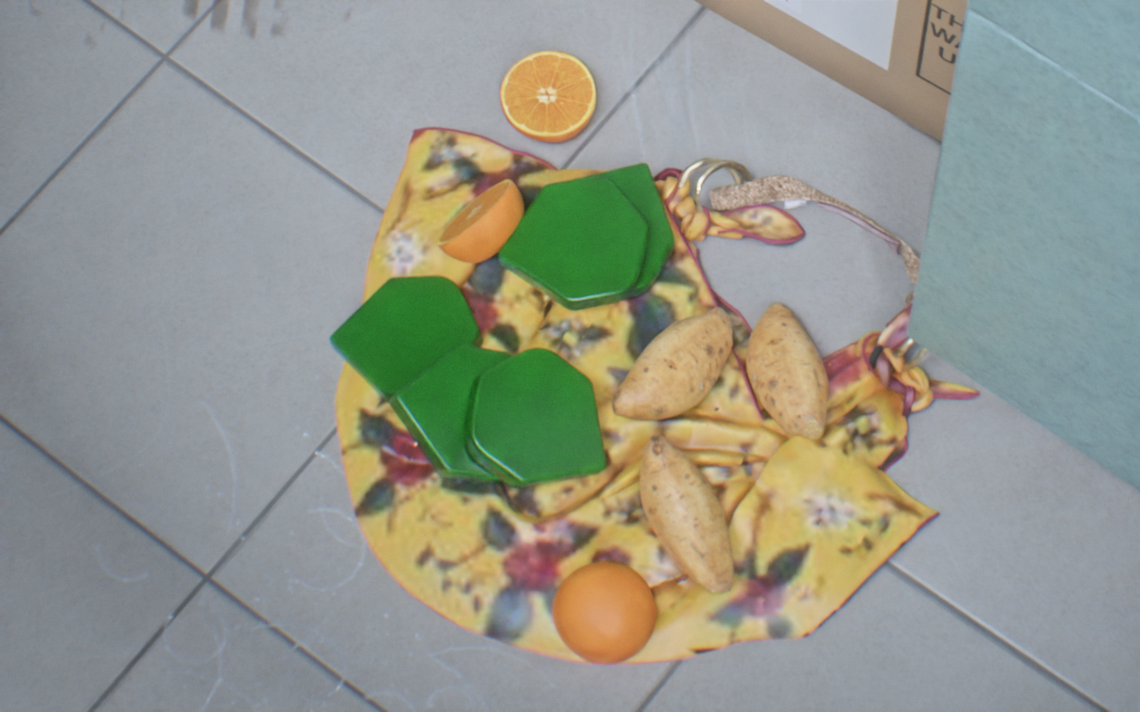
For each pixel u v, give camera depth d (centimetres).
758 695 218.9
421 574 221.6
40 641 218.9
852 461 225.8
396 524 223.1
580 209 230.5
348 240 235.6
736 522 223.2
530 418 222.5
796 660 220.2
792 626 220.9
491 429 221.2
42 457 226.0
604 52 244.3
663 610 221.3
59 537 222.9
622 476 224.4
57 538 222.9
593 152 239.9
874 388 229.7
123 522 223.7
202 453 226.6
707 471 225.4
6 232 234.9
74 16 244.5
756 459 226.5
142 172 237.9
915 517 224.2
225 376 229.7
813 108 242.4
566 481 224.7
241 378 229.7
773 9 240.4
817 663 220.2
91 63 242.4
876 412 226.4
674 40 245.0
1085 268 197.2
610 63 243.8
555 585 220.8
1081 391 210.5
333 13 245.3
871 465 227.1
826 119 241.9
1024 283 204.0
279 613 220.7
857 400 229.2
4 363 229.6
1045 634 221.7
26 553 222.2
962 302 212.0
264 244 235.2
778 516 224.2
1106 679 220.1
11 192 236.6
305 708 217.2
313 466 226.4
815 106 242.5
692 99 242.5
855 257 236.2
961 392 229.2
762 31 244.1
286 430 227.8
